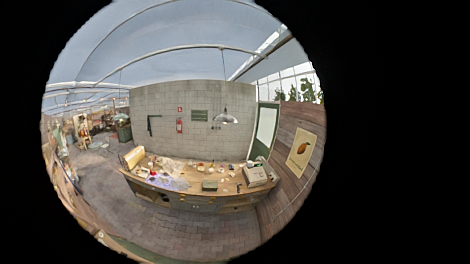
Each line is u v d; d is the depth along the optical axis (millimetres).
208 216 1024
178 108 2817
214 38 710
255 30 296
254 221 536
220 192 851
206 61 1486
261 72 1292
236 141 2628
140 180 1059
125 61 1141
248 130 2439
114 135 5442
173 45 949
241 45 693
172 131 3060
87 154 2466
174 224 884
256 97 2114
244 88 2166
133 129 3479
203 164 1487
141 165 1421
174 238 575
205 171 1307
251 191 708
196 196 931
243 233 395
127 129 4487
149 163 1398
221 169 1291
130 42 662
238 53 920
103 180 1553
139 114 3223
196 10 277
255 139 2248
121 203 1099
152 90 2867
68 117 2531
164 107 2919
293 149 484
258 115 2111
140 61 1303
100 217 469
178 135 3045
